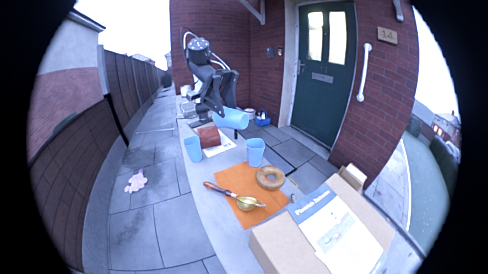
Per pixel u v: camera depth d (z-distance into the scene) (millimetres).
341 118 1189
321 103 1383
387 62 380
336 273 61
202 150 558
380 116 622
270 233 133
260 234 133
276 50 1429
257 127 2012
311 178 1106
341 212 139
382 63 429
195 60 274
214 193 370
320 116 1457
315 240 113
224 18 1375
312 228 129
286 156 1406
